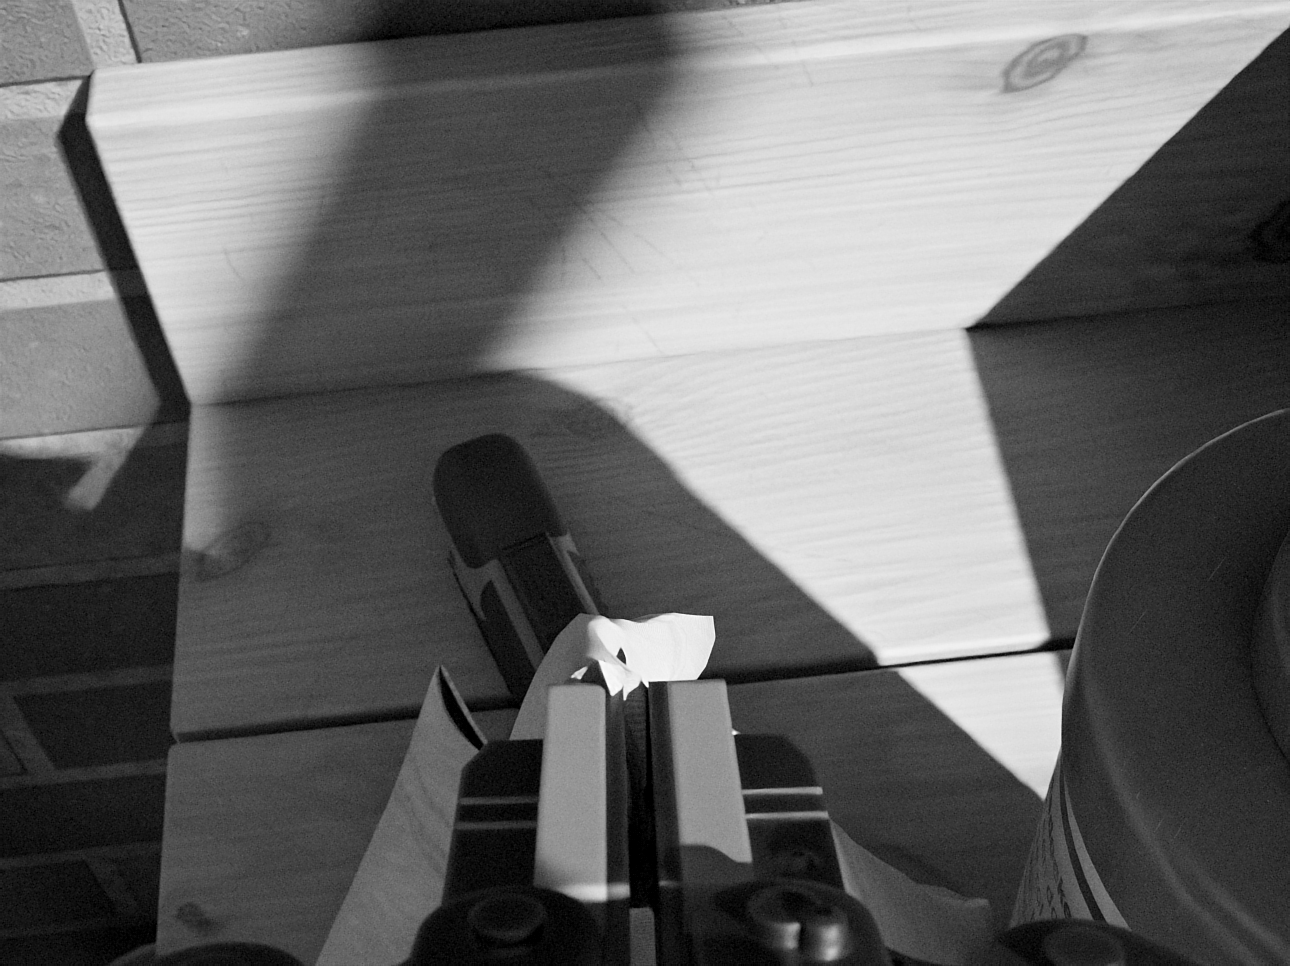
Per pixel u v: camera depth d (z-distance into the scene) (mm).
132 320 490
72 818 701
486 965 118
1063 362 483
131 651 615
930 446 468
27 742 654
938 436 470
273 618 444
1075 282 480
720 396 481
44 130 437
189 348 466
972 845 402
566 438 474
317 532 459
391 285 455
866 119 428
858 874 227
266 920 397
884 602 440
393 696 430
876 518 455
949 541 450
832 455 468
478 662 435
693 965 122
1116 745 205
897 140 434
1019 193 452
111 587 585
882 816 407
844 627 437
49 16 411
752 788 150
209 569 454
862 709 423
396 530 459
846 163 438
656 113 420
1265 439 230
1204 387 477
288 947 393
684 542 453
